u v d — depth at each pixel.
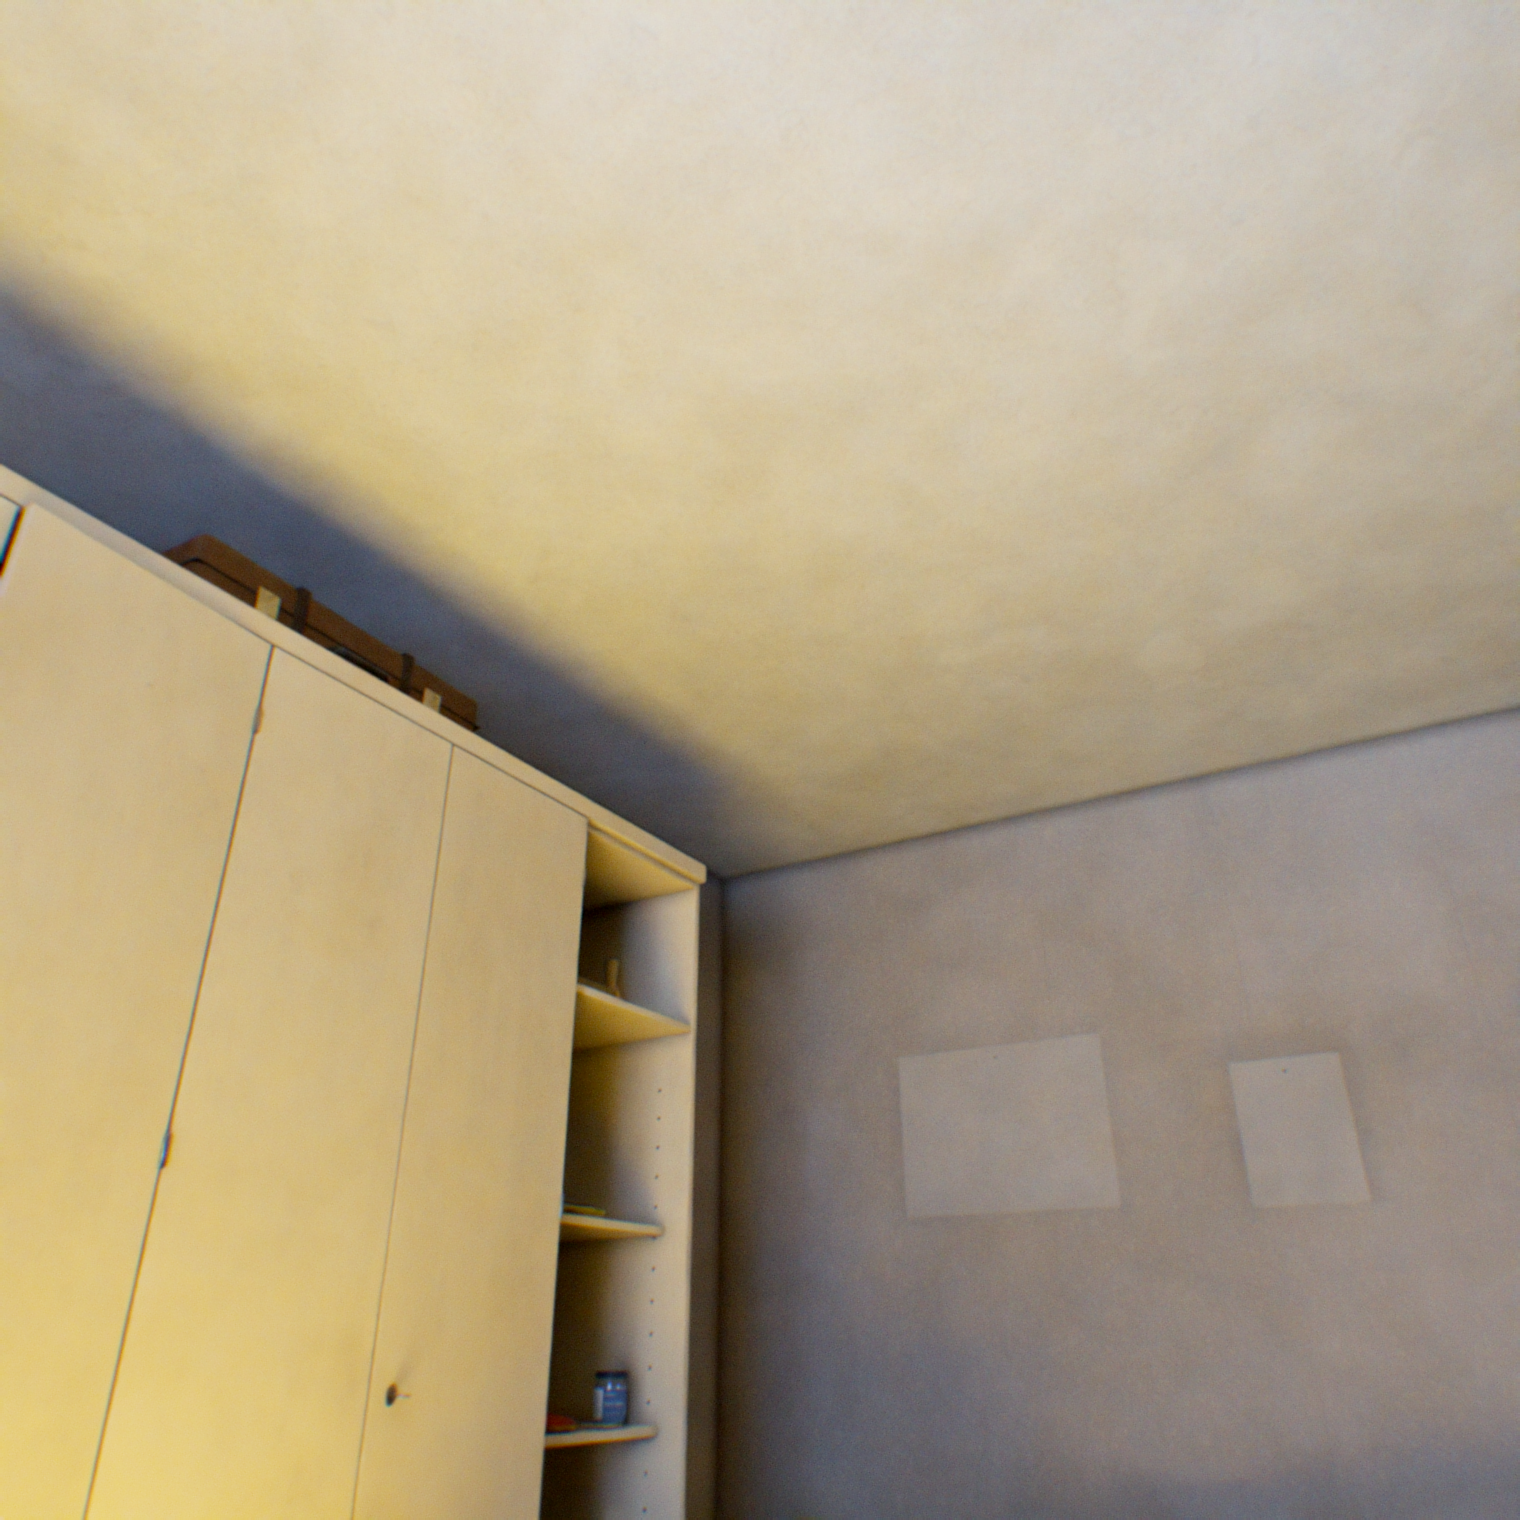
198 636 1.808
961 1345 3.176
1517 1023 2.806
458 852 2.202
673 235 1.760
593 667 2.878
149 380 2.023
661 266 1.810
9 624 1.543
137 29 1.485
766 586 2.572
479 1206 2.046
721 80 1.545
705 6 1.460
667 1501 2.368
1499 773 3.032
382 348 1.958
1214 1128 3.058
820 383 2.030
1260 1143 2.990
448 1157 2.011
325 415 2.099
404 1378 1.832
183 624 1.788
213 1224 1.621
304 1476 1.652
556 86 1.552
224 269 1.815
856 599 2.618
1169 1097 3.144
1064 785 3.489
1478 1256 2.675
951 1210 3.328
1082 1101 3.257
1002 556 2.476
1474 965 2.897
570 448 2.176
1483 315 1.900
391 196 1.700
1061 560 2.489
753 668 2.884
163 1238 1.557
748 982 3.974
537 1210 2.166
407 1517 1.780
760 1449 3.350
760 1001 3.920
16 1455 1.348
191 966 1.679
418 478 2.251
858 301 1.871
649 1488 2.397
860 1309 3.355
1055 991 3.415
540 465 2.218
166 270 1.816
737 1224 3.653
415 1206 1.926
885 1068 3.597
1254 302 1.875
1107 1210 3.116
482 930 2.209
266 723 1.890
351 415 2.099
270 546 2.442
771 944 3.984
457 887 2.178
